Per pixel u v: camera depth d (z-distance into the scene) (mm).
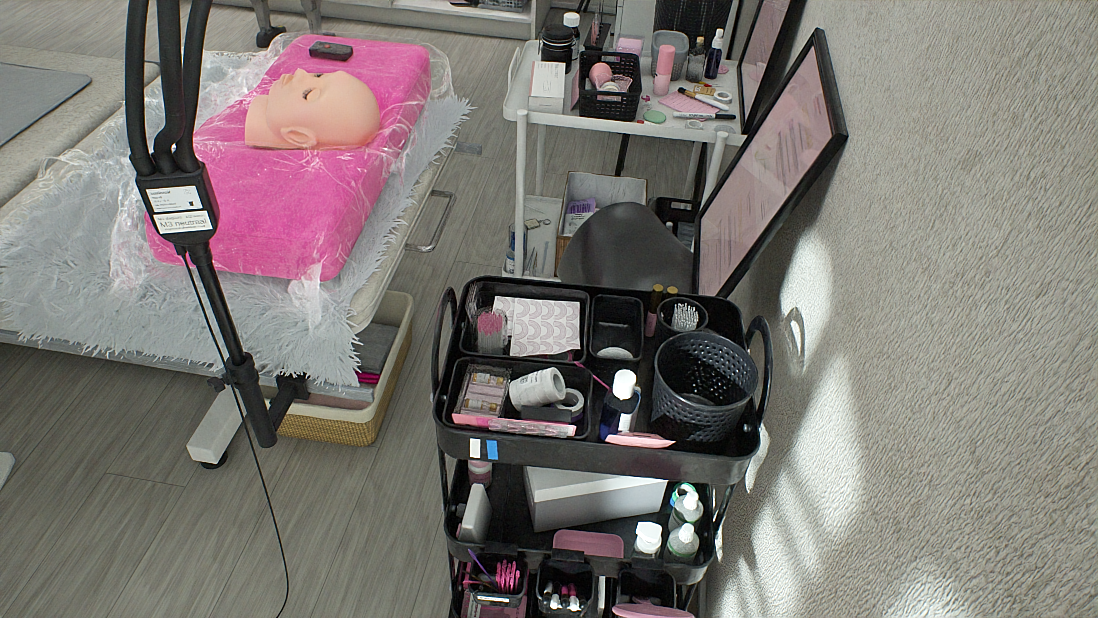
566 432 913
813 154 1039
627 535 1210
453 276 2199
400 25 3447
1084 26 472
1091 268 429
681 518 1166
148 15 3396
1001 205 543
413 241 2308
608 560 1108
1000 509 486
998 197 550
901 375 680
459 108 1564
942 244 634
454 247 2297
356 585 1505
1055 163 482
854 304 843
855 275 854
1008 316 511
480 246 2306
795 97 1194
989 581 486
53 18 3327
